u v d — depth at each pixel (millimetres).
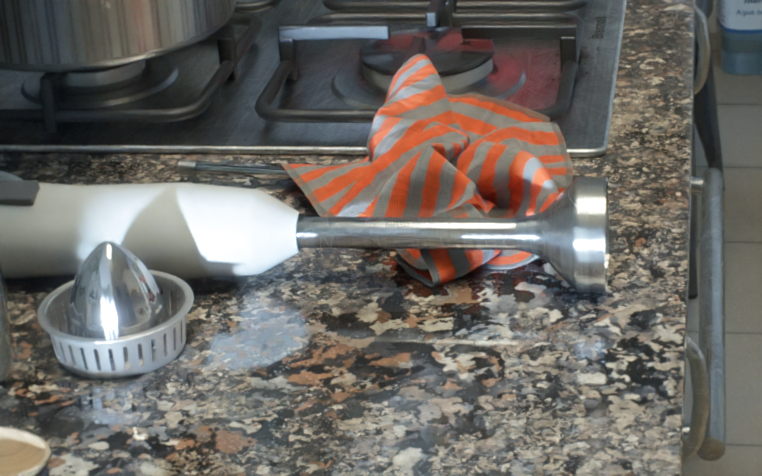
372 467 826
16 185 1002
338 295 989
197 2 1229
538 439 840
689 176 1109
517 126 1092
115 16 1192
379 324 955
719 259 1536
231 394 896
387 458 833
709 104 3158
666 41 1340
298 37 1275
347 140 1179
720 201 1647
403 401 880
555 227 953
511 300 971
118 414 883
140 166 1176
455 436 847
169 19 1214
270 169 1121
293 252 992
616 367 897
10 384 917
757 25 3726
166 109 1206
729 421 2522
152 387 906
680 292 967
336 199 1086
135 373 916
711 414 1300
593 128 1173
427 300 977
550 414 860
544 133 1100
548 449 831
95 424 876
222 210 980
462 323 950
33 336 965
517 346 924
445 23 1358
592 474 810
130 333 916
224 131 1207
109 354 941
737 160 3370
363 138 1181
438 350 925
